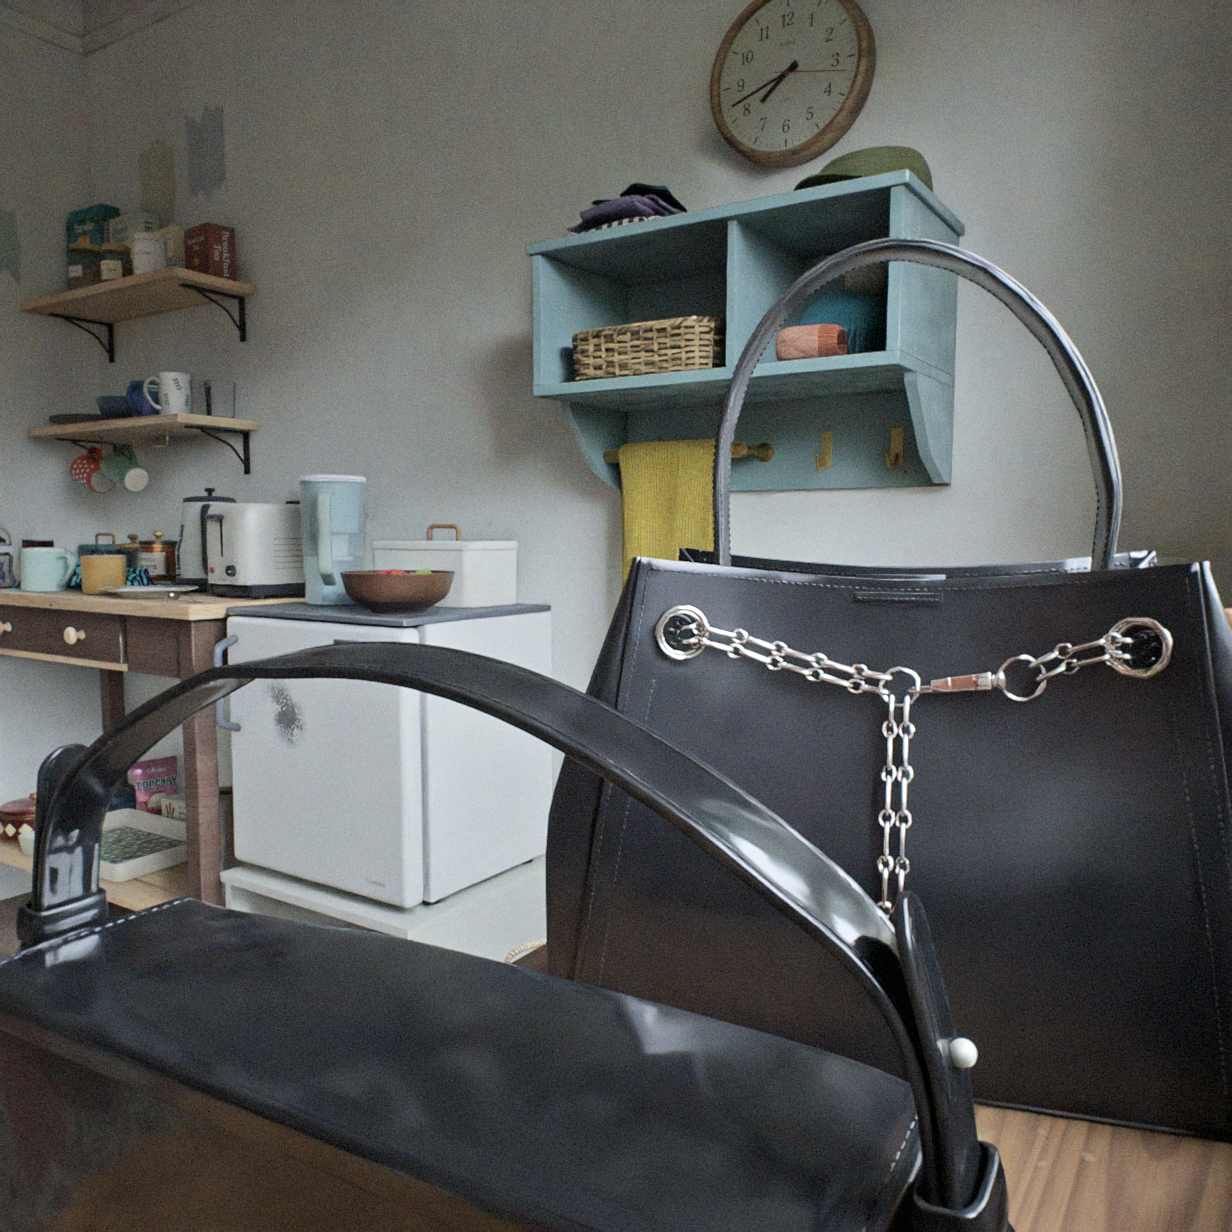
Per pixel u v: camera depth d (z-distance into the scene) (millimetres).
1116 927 384
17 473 2689
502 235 2027
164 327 2675
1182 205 1376
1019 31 1472
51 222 2728
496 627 1804
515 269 2015
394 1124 215
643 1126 210
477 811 1787
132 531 2831
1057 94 1451
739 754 435
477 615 1759
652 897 439
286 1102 225
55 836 314
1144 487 1428
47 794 313
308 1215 220
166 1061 243
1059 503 1491
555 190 1947
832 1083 227
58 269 2751
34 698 2758
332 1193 215
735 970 430
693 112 1772
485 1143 208
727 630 441
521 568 2066
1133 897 382
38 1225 275
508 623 1832
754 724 437
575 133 1911
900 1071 420
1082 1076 397
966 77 1517
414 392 2193
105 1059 253
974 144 1518
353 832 1713
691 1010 442
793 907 189
